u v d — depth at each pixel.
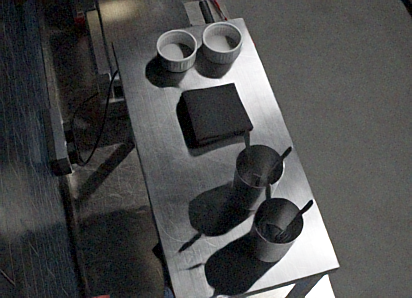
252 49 1.293
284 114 2.825
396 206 2.608
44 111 1.358
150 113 1.196
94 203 1.562
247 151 1.017
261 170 1.114
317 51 3.034
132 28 1.623
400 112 2.870
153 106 1.205
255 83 1.247
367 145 2.763
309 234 1.082
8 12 1.066
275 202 1.003
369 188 2.648
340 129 2.800
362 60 3.022
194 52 1.223
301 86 2.914
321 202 2.602
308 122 2.810
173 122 1.188
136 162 1.630
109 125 1.685
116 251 1.498
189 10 1.921
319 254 1.063
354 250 2.494
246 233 1.077
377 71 2.992
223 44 1.286
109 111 1.643
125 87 1.226
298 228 1.000
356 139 2.776
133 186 1.593
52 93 1.636
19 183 0.819
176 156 1.150
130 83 1.231
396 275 2.442
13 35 1.084
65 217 1.383
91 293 1.420
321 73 2.963
